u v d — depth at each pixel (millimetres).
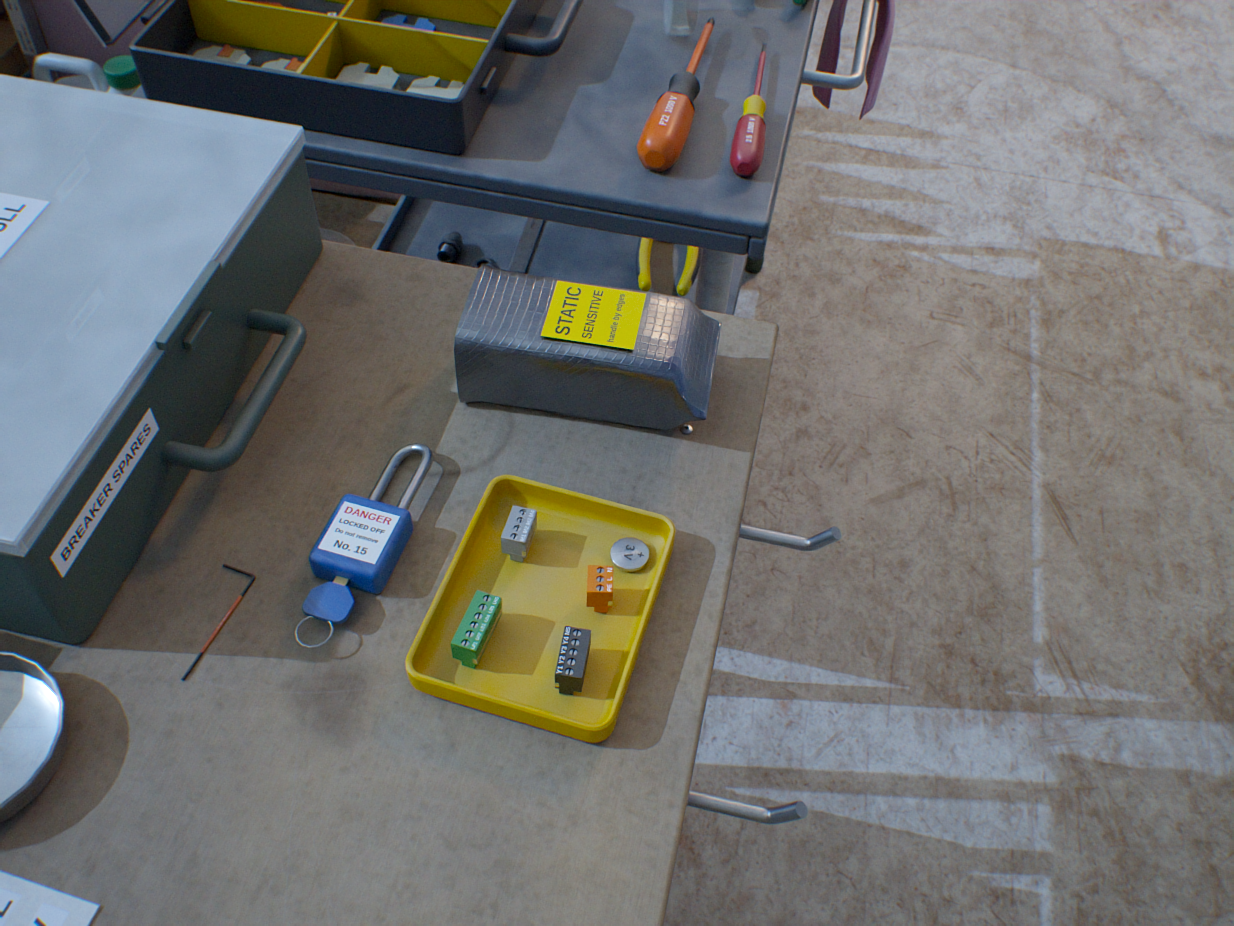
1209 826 1310
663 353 595
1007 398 1728
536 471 609
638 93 873
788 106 870
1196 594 1514
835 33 1089
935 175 2076
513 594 556
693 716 522
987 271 1912
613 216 803
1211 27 2449
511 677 527
